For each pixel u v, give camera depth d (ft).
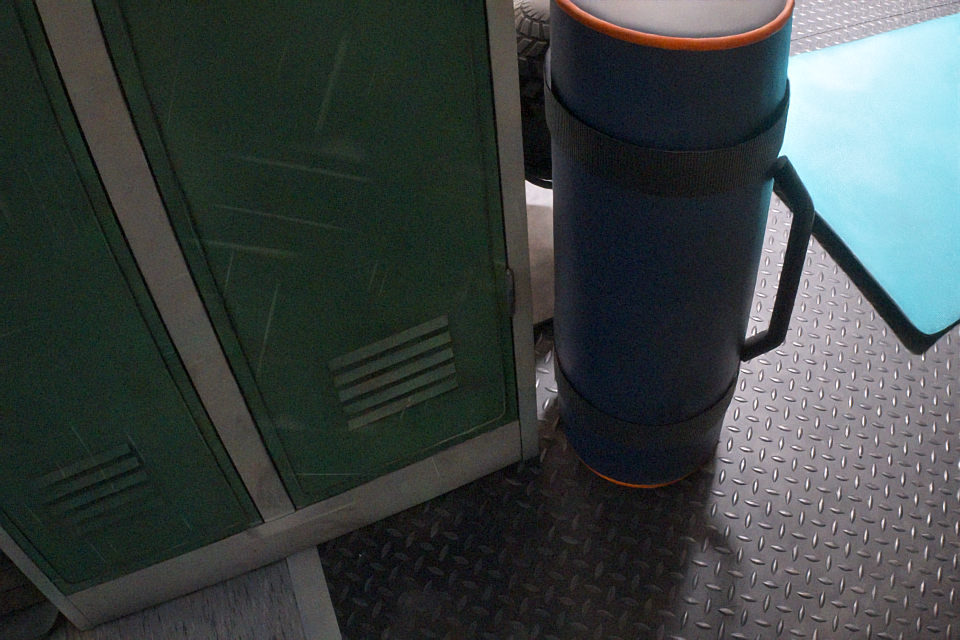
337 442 2.469
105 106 1.508
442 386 2.487
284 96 1.680
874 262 3.319
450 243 2.141
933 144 3.877
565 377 2.676
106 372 1.936
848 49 4.542
